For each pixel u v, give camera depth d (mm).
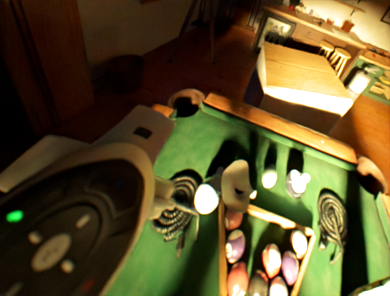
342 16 2843
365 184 851
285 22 2419
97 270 80
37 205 79
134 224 97
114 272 85
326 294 459
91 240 83
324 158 769
